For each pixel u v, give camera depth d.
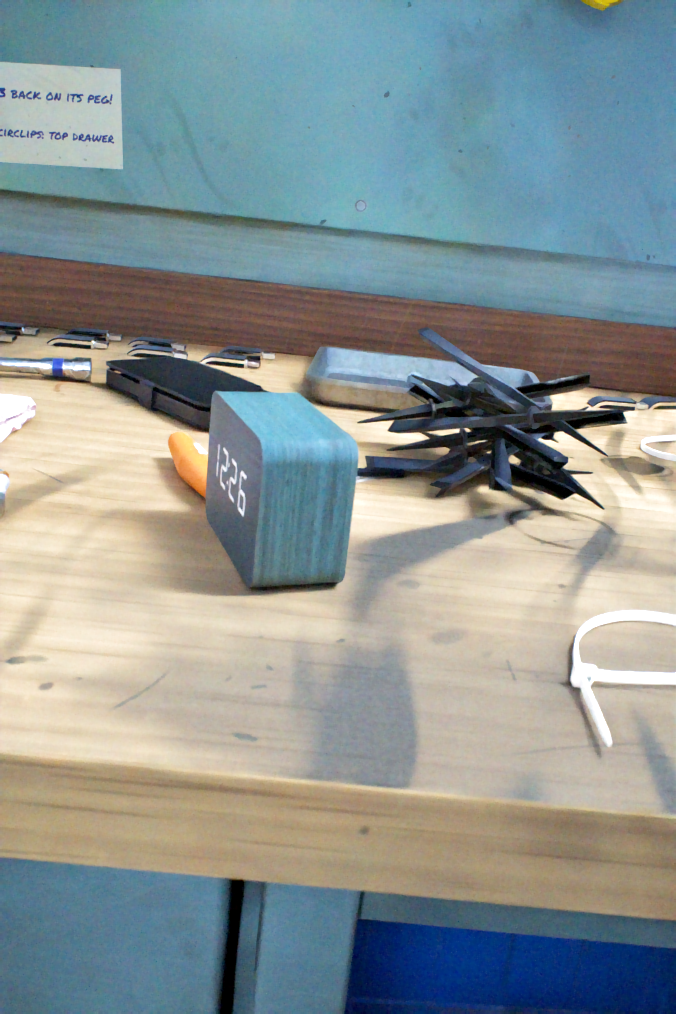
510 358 0.965
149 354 0.874
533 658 0.396
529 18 0.865
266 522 0.411
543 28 0.867
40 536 0.459
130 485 0.542
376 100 0.890
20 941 0.372
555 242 0.934
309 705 0.342
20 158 0.911
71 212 0.948
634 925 0.378
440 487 0.575
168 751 0.307
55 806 0.306
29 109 0.895
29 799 0.305
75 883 0.362
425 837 0.308
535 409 0.576
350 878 0.315
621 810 0.305
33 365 0.746
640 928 0.378
